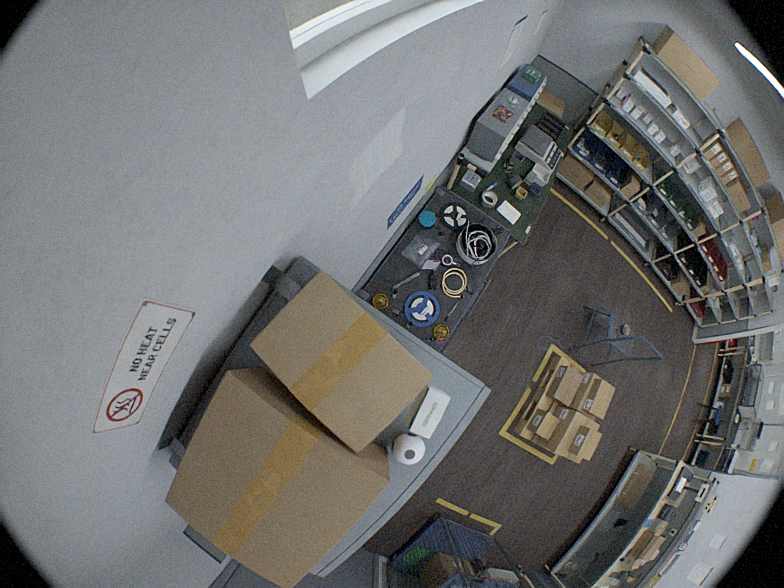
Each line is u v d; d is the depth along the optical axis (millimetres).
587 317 2308
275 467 339
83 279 152
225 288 399
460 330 2293
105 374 217
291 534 312
